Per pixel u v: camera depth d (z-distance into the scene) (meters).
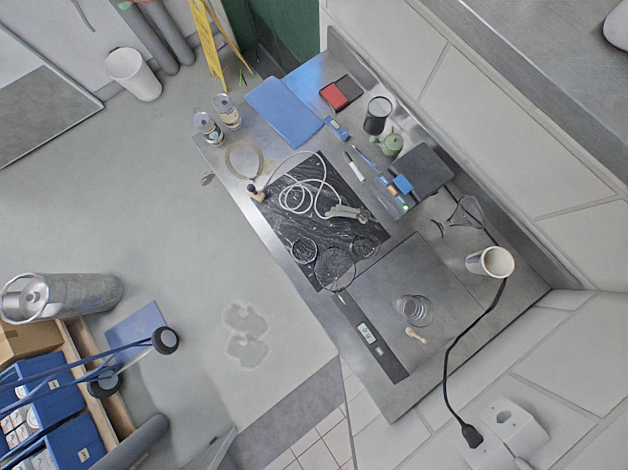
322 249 0.745
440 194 0.768
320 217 0.766
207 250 1.679
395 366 0.652
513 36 0.263
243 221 1.713
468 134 0.639
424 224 0.750
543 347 0.562
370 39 0.723
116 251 1.702
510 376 0.552
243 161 0.818
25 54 1.457
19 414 1.240
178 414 1.475
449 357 0.671
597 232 0.521
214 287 1.625
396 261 0.698
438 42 0.555
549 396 0.461
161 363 1.539
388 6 0.606
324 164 0.799
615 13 0.248
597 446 0.355
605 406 0.390
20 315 1.262
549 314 0.640
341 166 0.801
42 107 1.701
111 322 1.603
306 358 1.513
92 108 1.888
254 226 0.769
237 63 1.995
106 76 1.845
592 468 0.339
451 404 0.592
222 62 2.003
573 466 0.353
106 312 1.618
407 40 0.620
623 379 0.406
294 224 0.765
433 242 0.738
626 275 0.526
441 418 0.576
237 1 1.688
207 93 1.946
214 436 1.444
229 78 1.968
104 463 1.089
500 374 0.575
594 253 0.554
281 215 0.773
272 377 1.498
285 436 1.427
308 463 1.398
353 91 0.855
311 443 1.418
